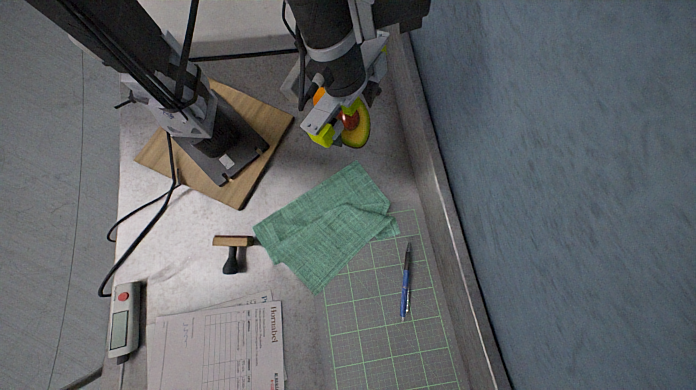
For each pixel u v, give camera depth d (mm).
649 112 153
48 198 1305
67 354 1147
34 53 1492
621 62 162
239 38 524
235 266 383
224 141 411
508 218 264
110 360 370
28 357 1146
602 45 169
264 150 435
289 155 452
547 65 202
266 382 363
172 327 378
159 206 424
